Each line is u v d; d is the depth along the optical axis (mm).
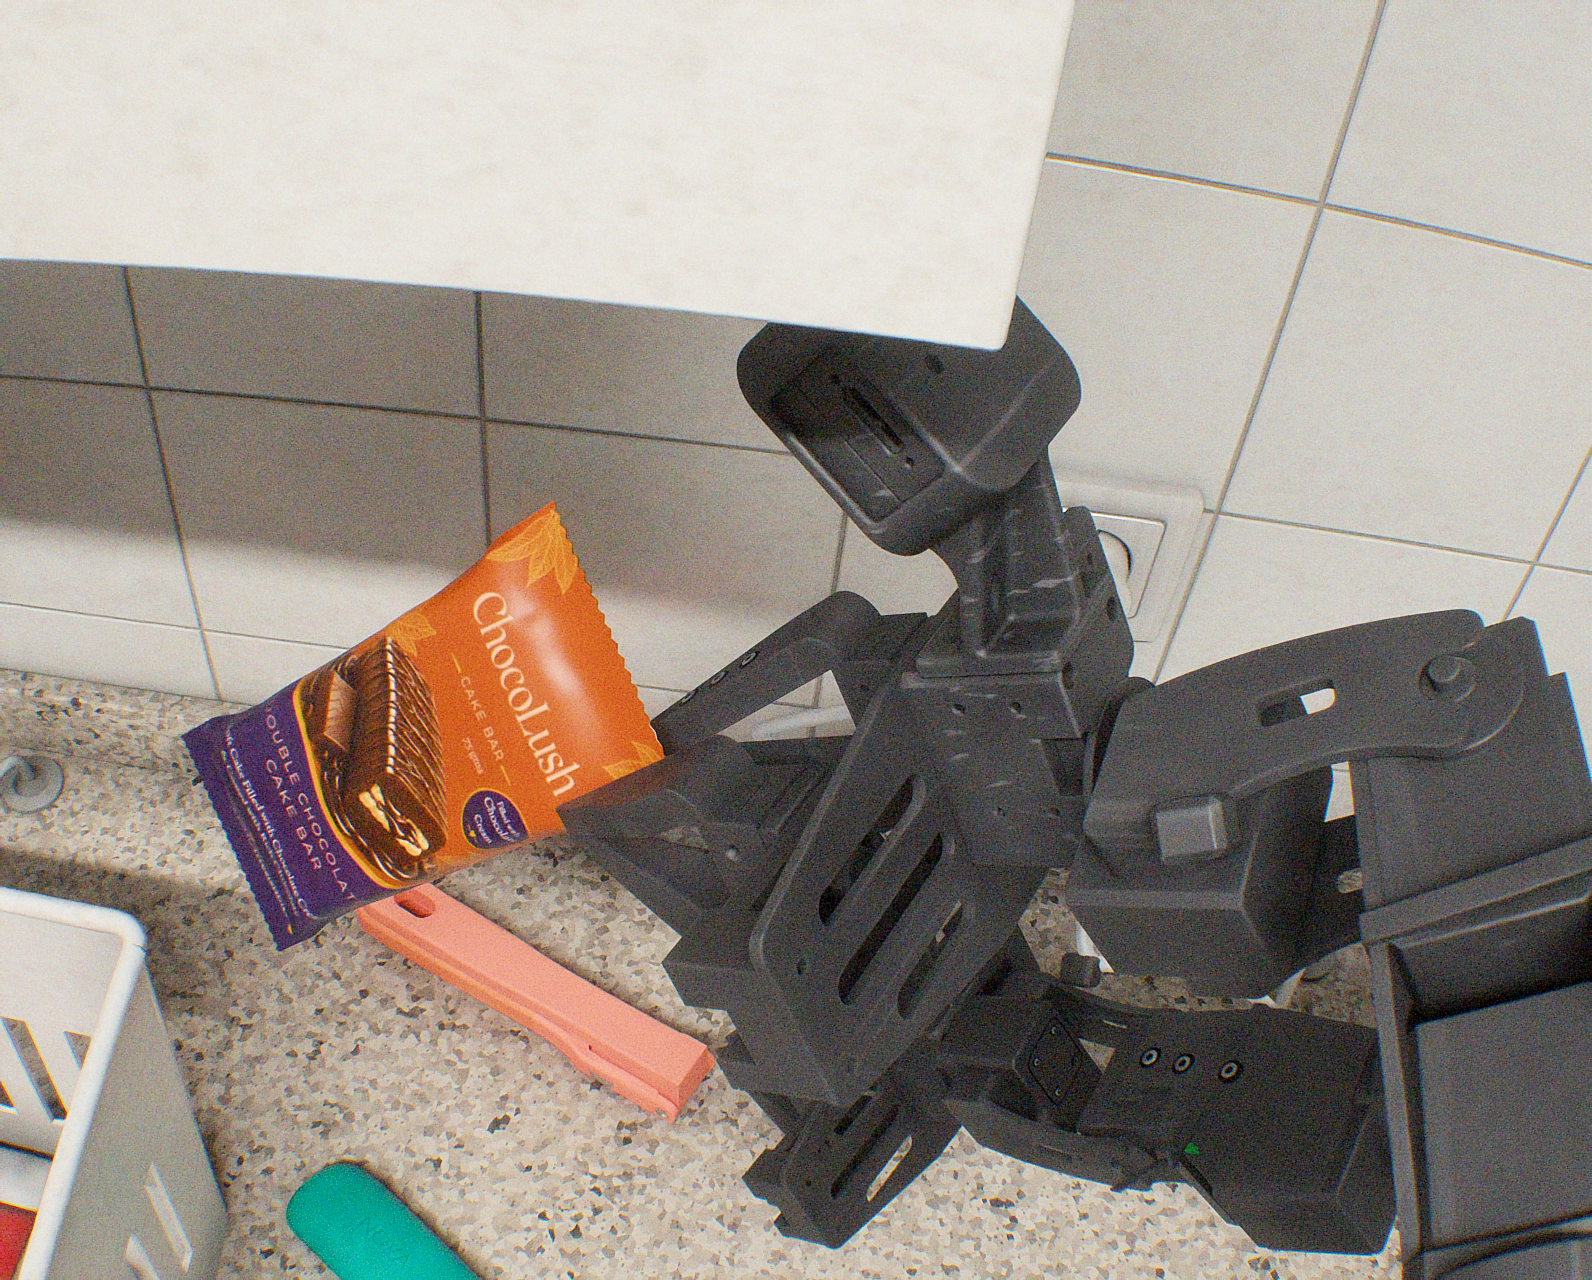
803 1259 670
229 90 173
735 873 320
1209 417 607
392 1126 692
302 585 718
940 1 160
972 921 318
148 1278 619
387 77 171
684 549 683
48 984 534
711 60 168
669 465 649
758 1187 544
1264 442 613
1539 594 657
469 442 648
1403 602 669
